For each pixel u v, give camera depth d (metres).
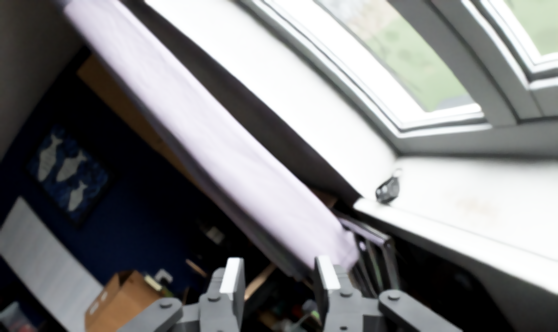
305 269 0.945
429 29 0.381
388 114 0.746
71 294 1.831
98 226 1.910
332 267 0.154
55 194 1.836
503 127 0.407
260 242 0.924
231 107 1.347
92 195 1.862
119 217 1.919
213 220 1.975
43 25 1.313
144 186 1.921
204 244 1.980
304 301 1.835
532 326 0.462
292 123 0.803
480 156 0.519
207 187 0.888
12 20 1.072
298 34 0.727
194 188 1.951
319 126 0.810
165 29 0.911
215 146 0.750
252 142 0.767
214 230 1.706
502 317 0.616
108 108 1.864
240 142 0.763
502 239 0.353
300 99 0.801
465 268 0.590
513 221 0.353
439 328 0.097
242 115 1.306
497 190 0.423
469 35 0.335
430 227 0.520
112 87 1.538
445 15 0.342
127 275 1.756
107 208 1.908
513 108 0.371
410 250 0.864
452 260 0.629
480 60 0.360
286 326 1.400
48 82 1.757
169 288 1.980
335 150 0.818
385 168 0.834
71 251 1.901
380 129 0.817
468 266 0.562
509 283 0.429
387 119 0.762
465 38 0.346
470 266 0.551
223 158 0.751
